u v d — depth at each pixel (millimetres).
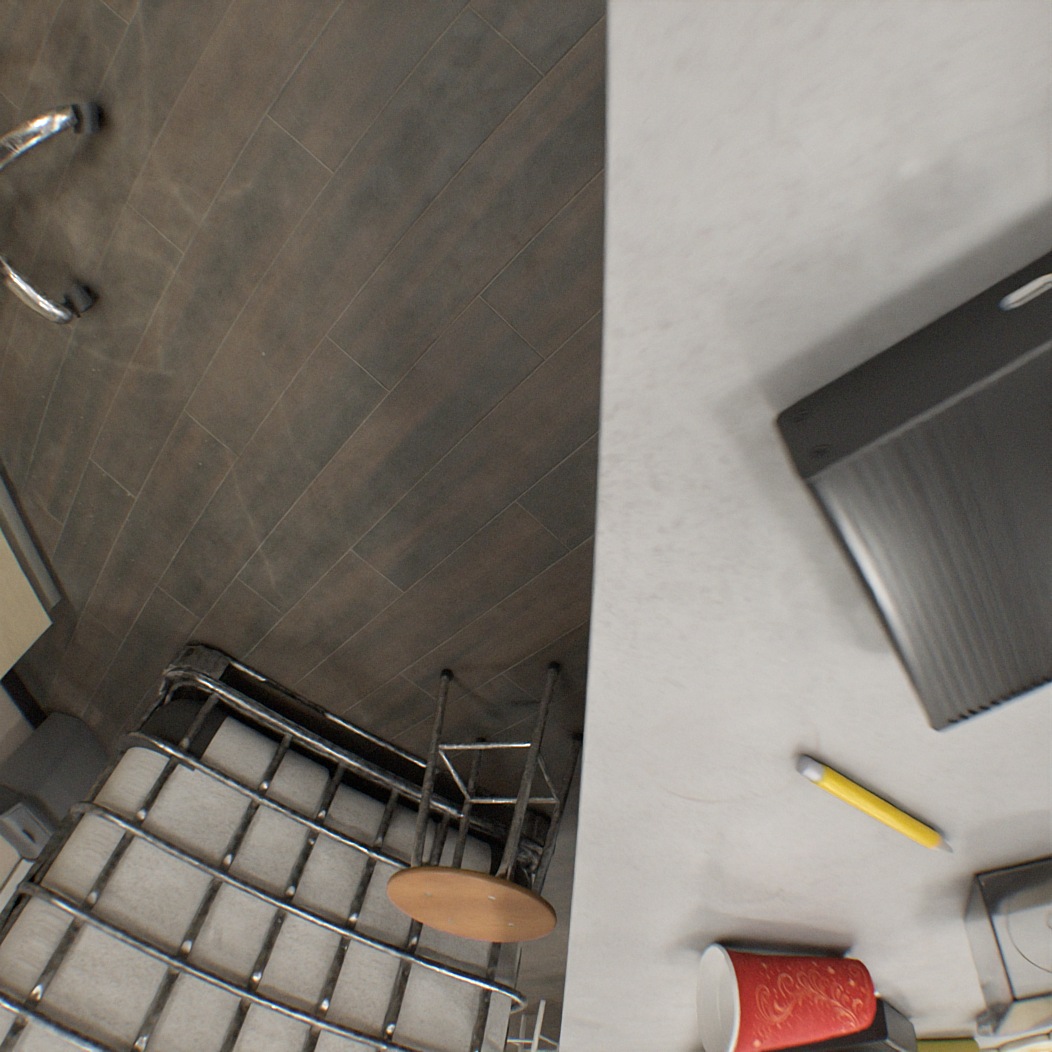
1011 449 124
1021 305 121
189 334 1064
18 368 1164
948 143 121
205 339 1065
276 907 1220
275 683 1596
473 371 1030
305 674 1561
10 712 1908
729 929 360
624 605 215
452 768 1334
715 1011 370
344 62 777
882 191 131
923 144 122
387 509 1217
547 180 842
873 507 137
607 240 150
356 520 1245
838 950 369
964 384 119
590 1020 534
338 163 864
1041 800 249
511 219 882
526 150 822
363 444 1142
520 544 1214
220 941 1104
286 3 733
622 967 424
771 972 341
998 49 106
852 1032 415
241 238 949
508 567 1251
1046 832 264
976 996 420
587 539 1183
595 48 729
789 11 112
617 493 191
